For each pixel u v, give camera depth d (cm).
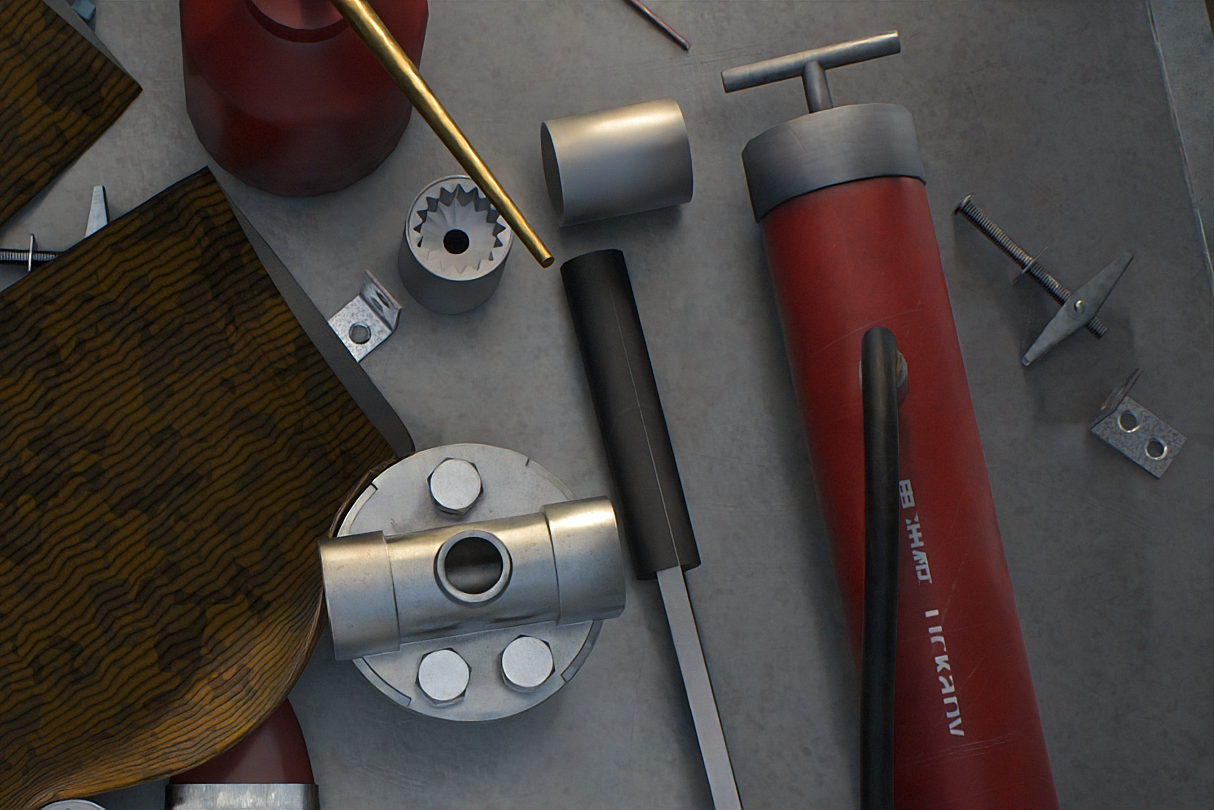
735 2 103.0
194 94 97.4
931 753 94.3
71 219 101.8
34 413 98.9
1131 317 101.6
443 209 99.1
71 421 99.0
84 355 99.4
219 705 96.9
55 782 96.2
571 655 92.1
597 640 100.0
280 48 92.0
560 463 100.8
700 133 102.4
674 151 98.6
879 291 95.9
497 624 91.2
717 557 100.4
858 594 96.0
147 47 102.7
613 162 98.5
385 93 93.7
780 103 102.5
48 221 101.8
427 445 100.8
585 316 99.6
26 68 101.1
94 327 99.6
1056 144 102.4
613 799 99.2
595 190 98.8
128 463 98.8
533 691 91.1
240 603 98.3
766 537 100.5
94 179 102.0
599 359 99.3
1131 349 101.4
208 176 101.4
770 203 98.0
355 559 89.7
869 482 83.9
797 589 100.2
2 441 99.0
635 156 98.5
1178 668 100.0
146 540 98.6
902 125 97.5
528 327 101.4
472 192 98.0
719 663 99.9
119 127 102.3
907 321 95.8
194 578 98.5
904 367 91.7
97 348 99.5
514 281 101.6
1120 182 102.2
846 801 99.3
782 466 100.8
